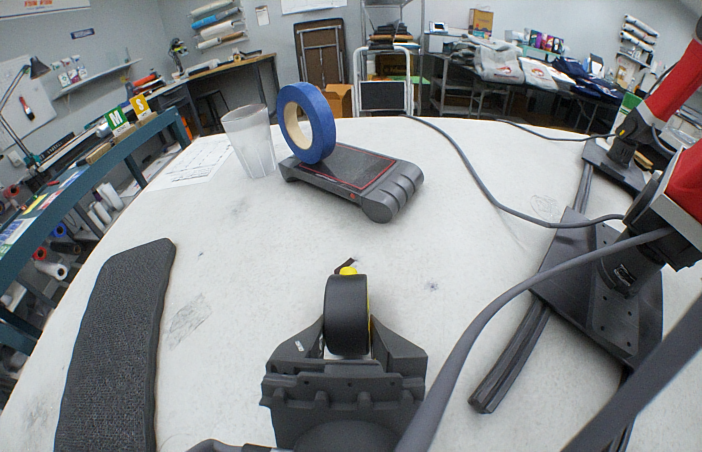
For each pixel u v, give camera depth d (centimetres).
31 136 75.5
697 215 6.2
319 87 268.6
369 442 7.3
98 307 20.4
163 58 212.9
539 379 15.4
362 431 7.9
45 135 88.4
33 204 27.4
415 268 26.1
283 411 8.5
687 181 6.4
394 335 14.3
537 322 18.0
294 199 36.7
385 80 158.2
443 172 40.0
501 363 15.8
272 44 234.5
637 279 13.8
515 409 14.0
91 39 105.2
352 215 33.2
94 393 12.4
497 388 14.6
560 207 31.7
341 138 52.3
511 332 19.3
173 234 32.6
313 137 32.0
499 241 27.9
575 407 12.4
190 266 27.7
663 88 19.0
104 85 139.4
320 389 9.2
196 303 23.6
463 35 172.2
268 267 27.3
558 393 13.9
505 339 18.9
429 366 18.2
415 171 34.0
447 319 21.4
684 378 8.6
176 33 204.9
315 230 31.5
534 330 17.3
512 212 29.0
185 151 58.6
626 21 135.7
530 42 173.5
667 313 14.7
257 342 20.6
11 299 46.8
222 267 27.5
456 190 36.0
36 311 64.2
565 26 176.9
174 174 48.4
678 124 163.4
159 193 42.8
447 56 201.8
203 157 53.1
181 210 37.2
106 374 14.4
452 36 182.3
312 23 217.2
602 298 16.3
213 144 58.9
